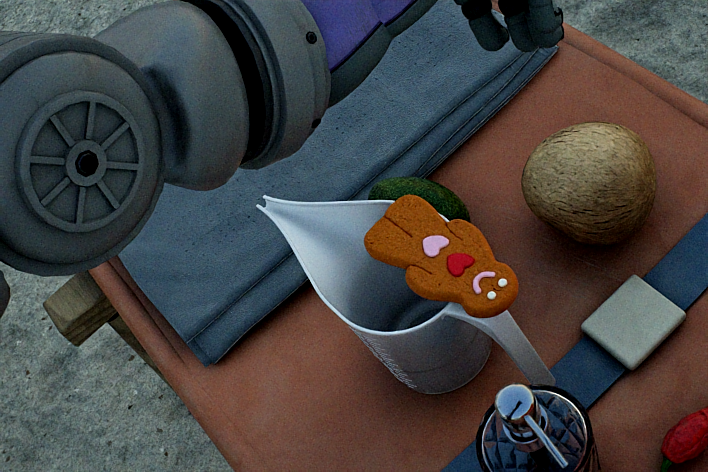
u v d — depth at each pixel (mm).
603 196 827
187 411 1625
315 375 938
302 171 1063
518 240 943
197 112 287
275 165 1083
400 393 895
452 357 829
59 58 261
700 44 1673
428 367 830
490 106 1034
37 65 257
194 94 285
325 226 863
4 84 252
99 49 272
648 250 887
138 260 1073
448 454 845
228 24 312
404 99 1068
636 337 831
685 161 921
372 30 334
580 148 839
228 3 313
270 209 878
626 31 1749
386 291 905
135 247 1085
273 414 927
